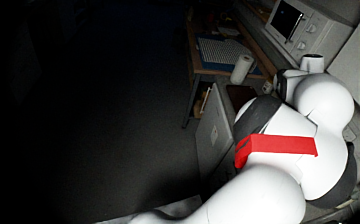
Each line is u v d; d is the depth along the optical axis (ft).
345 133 3.067
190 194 5.074
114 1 15.327
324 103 0.861
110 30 11.189
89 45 9.446
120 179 4.910
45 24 7.266
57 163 4.699
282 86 1.463
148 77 8.581
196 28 7.011
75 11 9.578
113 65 8.647
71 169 4.710
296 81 1.319
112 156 5.357
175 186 5.153
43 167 4.467
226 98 4.161
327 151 0.747
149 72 8.884
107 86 7.513
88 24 11.189
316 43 2.544
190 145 6.332
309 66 1.904
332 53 2.719
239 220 0.614
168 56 10.398
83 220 3.851
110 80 7.826
